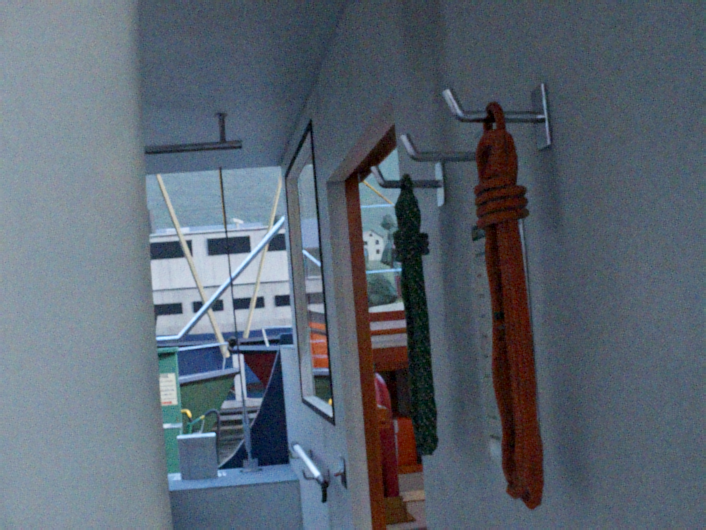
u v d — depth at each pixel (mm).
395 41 1644
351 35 2092
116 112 420
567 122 902
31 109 383
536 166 998
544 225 988
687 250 687
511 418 957
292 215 3935
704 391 673
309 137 3100
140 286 431
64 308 386
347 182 2731
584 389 907
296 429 4352
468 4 1193
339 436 2808
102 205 408
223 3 2052
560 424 978
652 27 710
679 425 715
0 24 376
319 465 3448
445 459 1498
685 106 672
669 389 729
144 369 426
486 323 1217
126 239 419
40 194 383
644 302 765
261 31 2277
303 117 3150
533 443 904
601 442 872
